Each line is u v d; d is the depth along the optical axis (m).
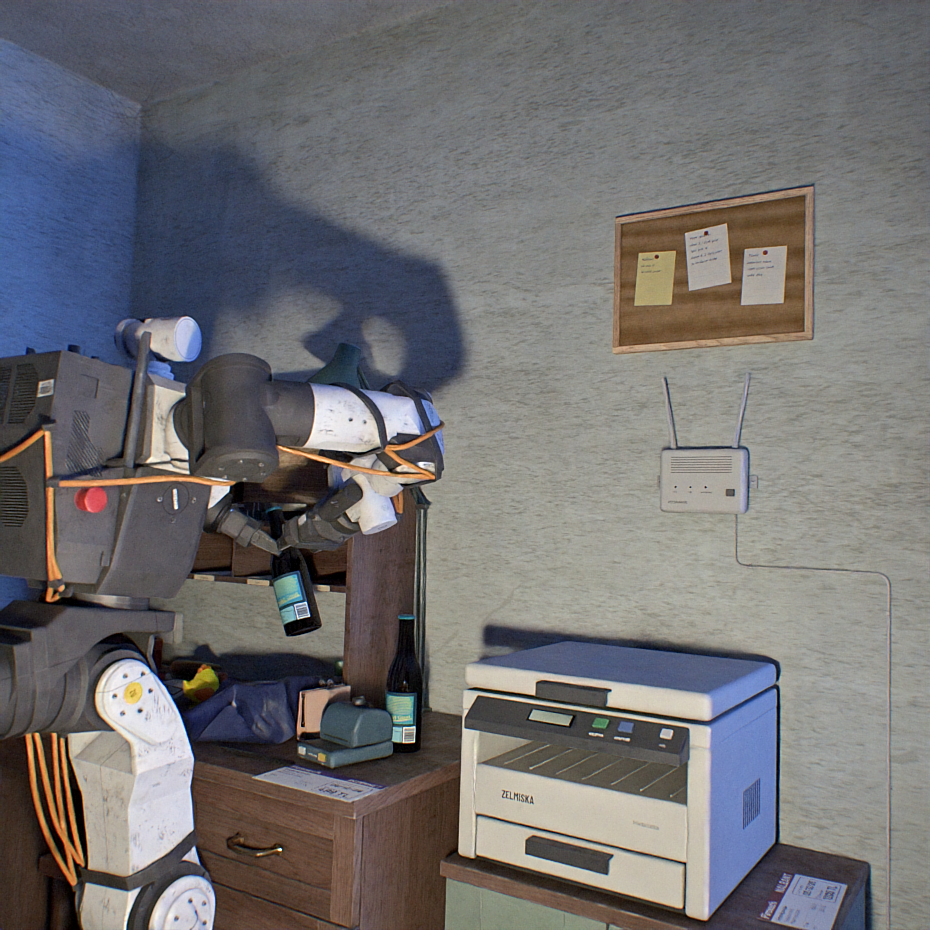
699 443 1.813
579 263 1.982
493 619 2.039
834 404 1.681
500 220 2.098
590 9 2.011
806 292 1.703
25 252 2.518
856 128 1.693
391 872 1.519
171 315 2.697
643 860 1.361
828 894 1.432
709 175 1.838
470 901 1.505
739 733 1.449
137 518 1.205
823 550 1.674
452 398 2.137
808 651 1.675
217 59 2.539
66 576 1.157
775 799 1.640
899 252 1.639
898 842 1.574
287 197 2.473
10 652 1.130
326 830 1.474
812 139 1.734
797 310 1.713
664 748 1.322
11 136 2.485
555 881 1.456
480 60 2.161
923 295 1.613
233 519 1.752
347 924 1.439
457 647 2.085
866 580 1.631
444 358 2.157
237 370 1.187
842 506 1.661
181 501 1.258
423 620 2.096
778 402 1.736
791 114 1.759
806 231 1.710
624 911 1.353
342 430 1.246
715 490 1.748
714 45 1.851
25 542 1.166
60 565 1.143
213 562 2.332
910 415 1.611
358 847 1.449
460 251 2.153
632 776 1.480
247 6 2.268
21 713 1.129
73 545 1.145
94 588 1.196
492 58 2.143
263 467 1.182
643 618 1.851
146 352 1.189
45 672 1.144
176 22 2.354
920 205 1.626
